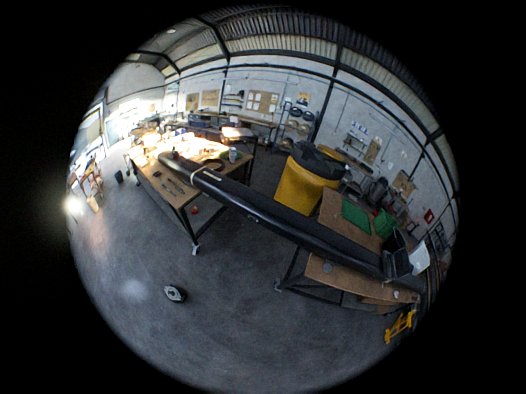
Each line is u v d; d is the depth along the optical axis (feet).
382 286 2.005
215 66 10.336
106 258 2.225
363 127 9.008
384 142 8.343
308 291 4.523
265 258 5.453
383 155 9.211
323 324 3.258
